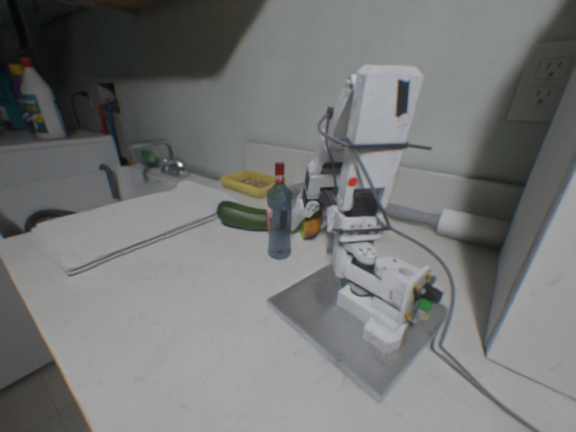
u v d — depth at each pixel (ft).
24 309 3.678
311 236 1.620
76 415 3.517
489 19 1.479
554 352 0.790
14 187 3.072
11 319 3.599
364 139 0.847
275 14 2.256
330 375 0.866
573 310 0.731
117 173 3.859
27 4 5.693
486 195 1.697
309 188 1.376
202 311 1.111
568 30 1.321
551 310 0.762
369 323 0.949
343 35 1.975
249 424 0.735
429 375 0.870
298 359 0.916
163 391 0.813
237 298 1.183
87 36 4.473
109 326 1.034
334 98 2.172
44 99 3.368
